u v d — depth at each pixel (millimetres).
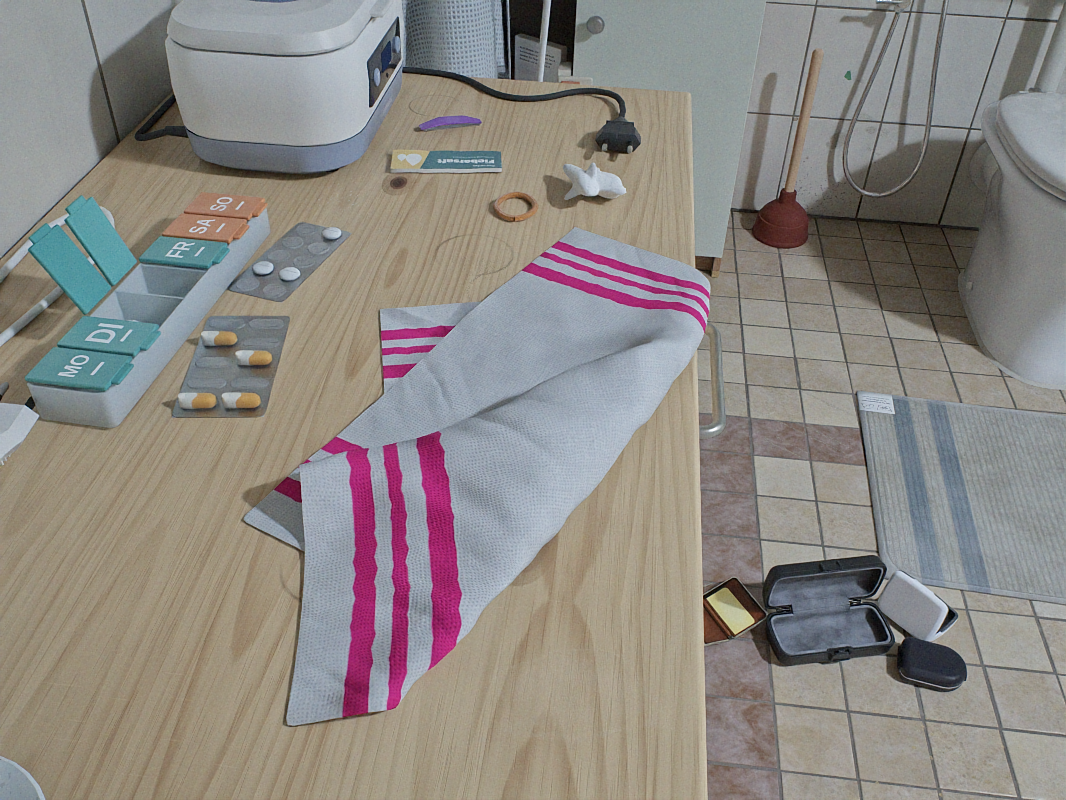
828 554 1597
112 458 484
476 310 587
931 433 1830
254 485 472
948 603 1526
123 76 762
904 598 1464
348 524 444
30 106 648
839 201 2436
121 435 497
